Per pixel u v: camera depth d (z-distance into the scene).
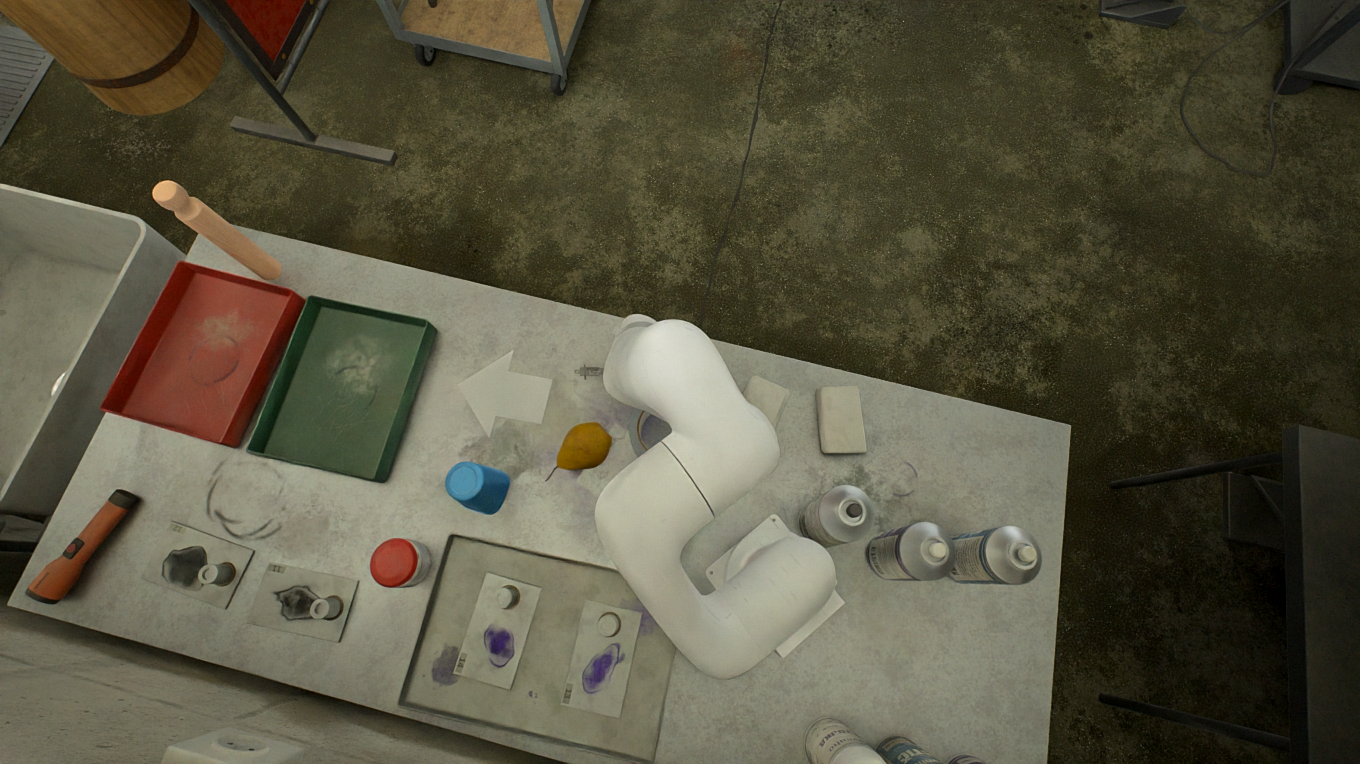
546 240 2.066
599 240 2.068
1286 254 2.085
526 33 2.096
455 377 1.019
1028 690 0.900
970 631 0.921
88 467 0.971
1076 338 1.993
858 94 2.243
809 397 1.017
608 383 0.776
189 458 0.977
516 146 2.165
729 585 0.685
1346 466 1.260
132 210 2.078
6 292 1.403
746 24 2.324
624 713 0.882
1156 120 2.228
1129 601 1.773
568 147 2.166
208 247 1.078
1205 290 2.045
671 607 0.578
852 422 0.976
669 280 2.031
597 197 2.113
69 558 0.902
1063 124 2.218
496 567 0.935
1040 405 1.930
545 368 1.025
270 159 2.138
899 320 2.002
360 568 0.935
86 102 2.193
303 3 1.968
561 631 0.911
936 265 2.058
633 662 0.901
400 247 2.052
